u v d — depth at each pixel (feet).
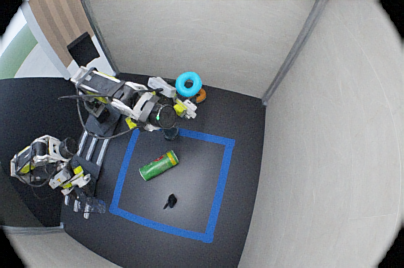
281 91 2.244
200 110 2.840
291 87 1.890
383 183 0.356
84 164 2.280
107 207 2.129
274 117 2.384
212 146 2.605
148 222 2.105
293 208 1.236
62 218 1.906
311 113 1.331
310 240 0.805
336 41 0.871
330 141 0.971
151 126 1.365
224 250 1.982
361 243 0.333
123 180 2.324
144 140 2.594
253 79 2.581
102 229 1.968
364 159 0.566
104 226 1.995
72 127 5.249
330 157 0.932
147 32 2.061
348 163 0.713
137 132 2.640
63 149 1.222
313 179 1.083
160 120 1.242
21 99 5.825
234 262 1.895
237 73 2.556
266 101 2.886
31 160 0.910
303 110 1.505
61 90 5.979
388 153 0.365
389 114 0.376
